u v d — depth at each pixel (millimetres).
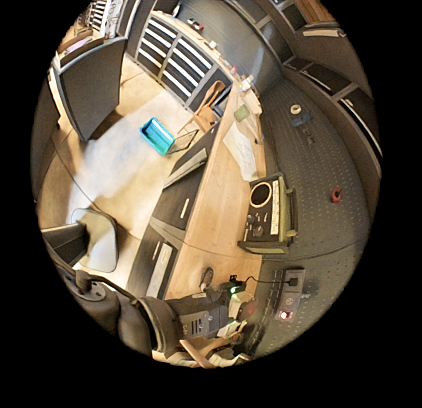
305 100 675
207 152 561
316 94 455
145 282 292
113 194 760
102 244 406
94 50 203
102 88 494
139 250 630
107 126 854
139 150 1080
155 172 1142
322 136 433
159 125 1273
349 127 167
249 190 529
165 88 1611
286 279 235
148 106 1303
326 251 165
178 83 1427
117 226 640
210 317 54
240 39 1074
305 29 275
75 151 519
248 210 429
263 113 1229
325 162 368
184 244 263
